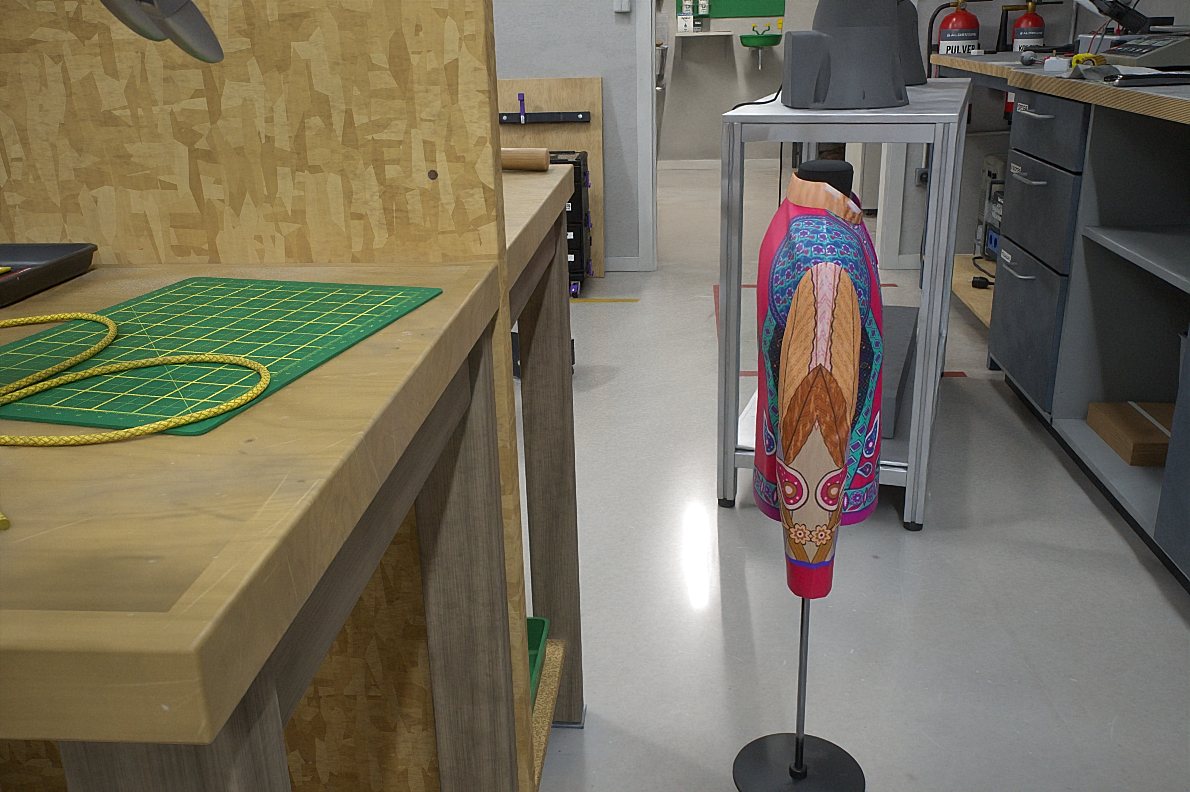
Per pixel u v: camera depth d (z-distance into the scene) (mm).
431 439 750
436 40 835
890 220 4543
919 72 2770
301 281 839
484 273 849
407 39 837
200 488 467
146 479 478
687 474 2616
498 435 945
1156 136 2389
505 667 989
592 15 4381
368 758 1079
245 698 409
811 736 1652
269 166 881
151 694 355
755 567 2168
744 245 5180
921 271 4262
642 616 2003
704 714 1719
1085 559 2166
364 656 1037
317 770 1089
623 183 4601
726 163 2174
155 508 449
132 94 871
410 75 846
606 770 1598
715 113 7650
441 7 827
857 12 2122
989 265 4025
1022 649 1870
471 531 929
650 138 4515
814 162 1291
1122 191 2435
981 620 1961
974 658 1848
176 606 372
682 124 7696
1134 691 1750
